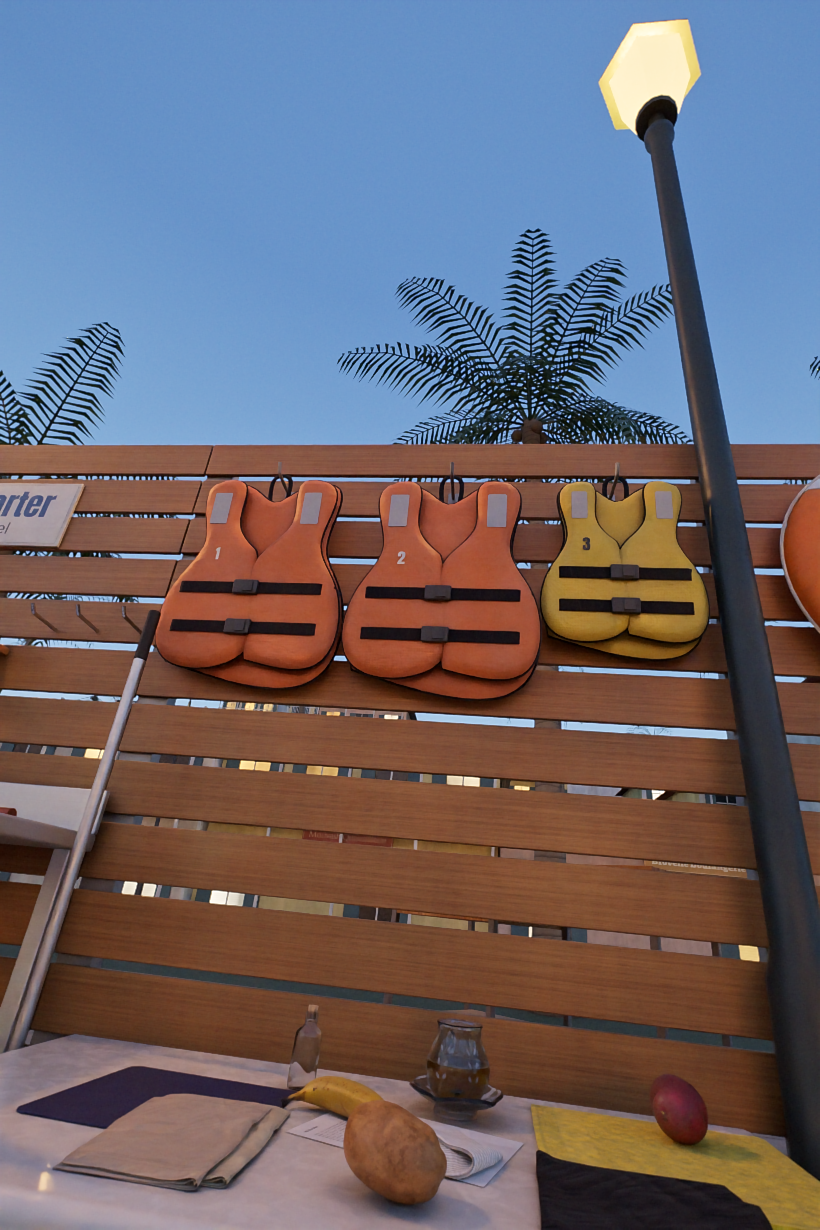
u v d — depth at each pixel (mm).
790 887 1010
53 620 1569
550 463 1636
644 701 1311
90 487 1772
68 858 1212
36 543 1682
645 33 2219
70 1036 1024
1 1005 1099
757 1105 986
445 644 1314
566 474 1613
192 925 1199
